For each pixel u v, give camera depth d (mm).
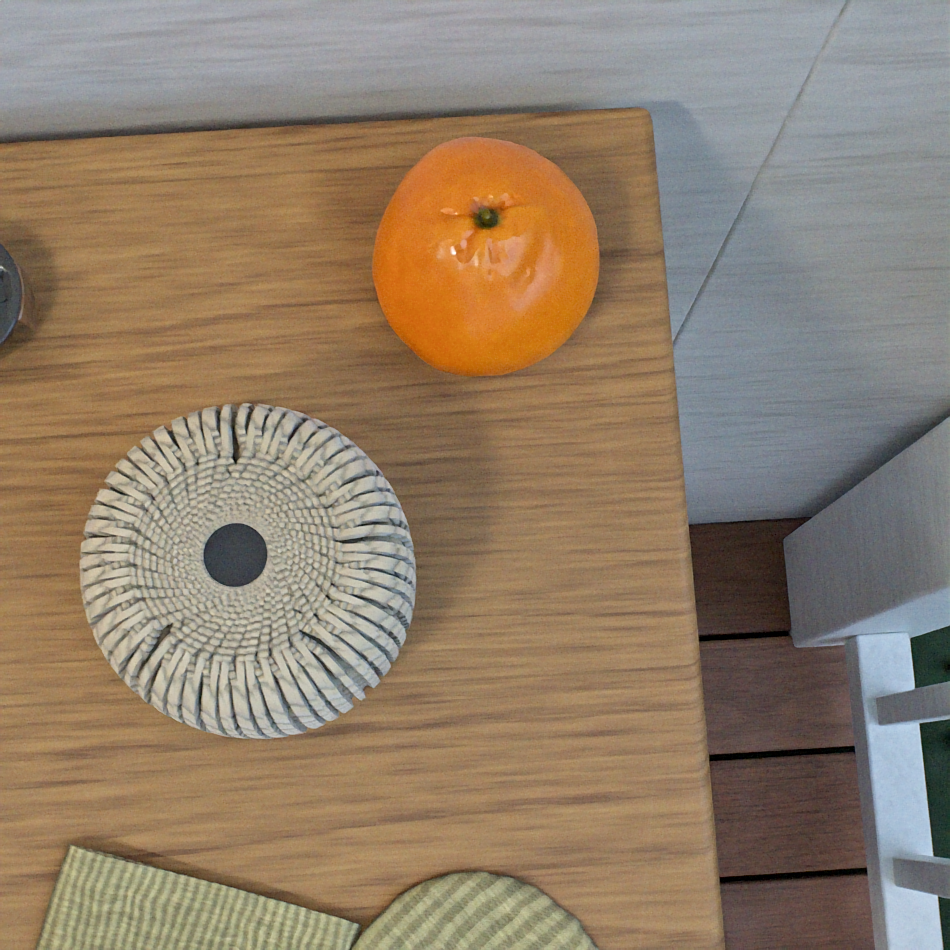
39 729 403
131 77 435
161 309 424
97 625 343
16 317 406
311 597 338
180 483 343
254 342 422
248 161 432
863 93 474
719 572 1279
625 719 404
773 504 1214
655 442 418
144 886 390
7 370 421
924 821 1145
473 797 401
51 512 414
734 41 435
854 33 435
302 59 431
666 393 420
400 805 400
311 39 419
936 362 806
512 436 418
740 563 1280
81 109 453
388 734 404
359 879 397
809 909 1230
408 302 386
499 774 402
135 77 435
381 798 401
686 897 396
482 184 378
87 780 401
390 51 429
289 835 399
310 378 421
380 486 351
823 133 503
